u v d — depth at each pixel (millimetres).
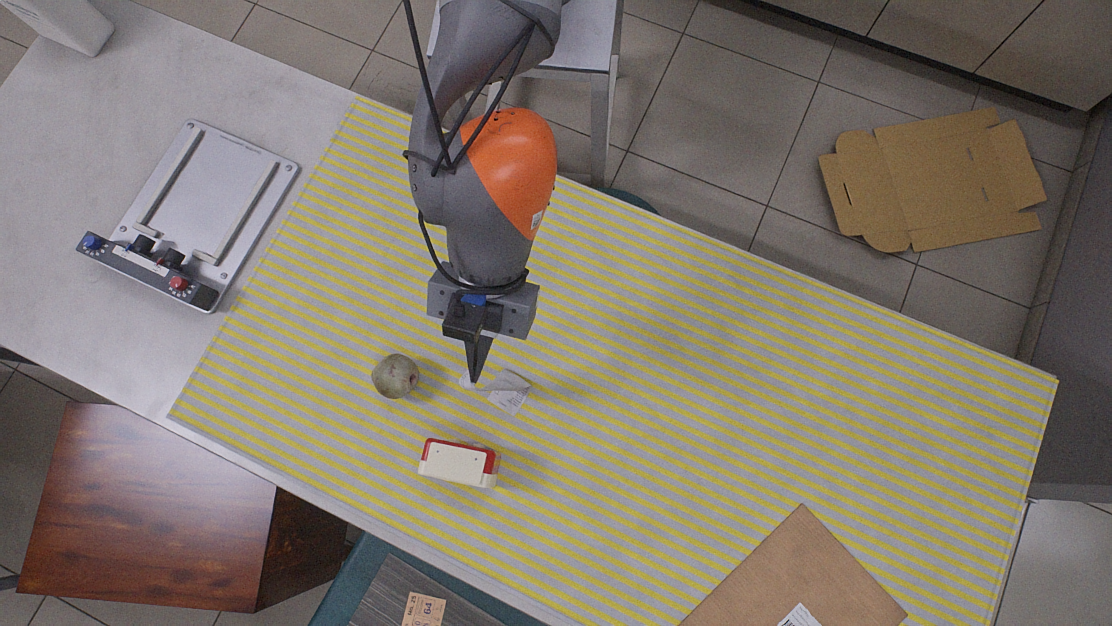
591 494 1058
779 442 1066
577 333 1125
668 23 2136
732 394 1088
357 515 1067
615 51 1944
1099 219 1728
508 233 730
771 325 1114
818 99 2044
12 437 1887
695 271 1144
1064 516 1715
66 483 1249
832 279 1899
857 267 1905
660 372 1102
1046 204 1927
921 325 1103
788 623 996
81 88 1291
